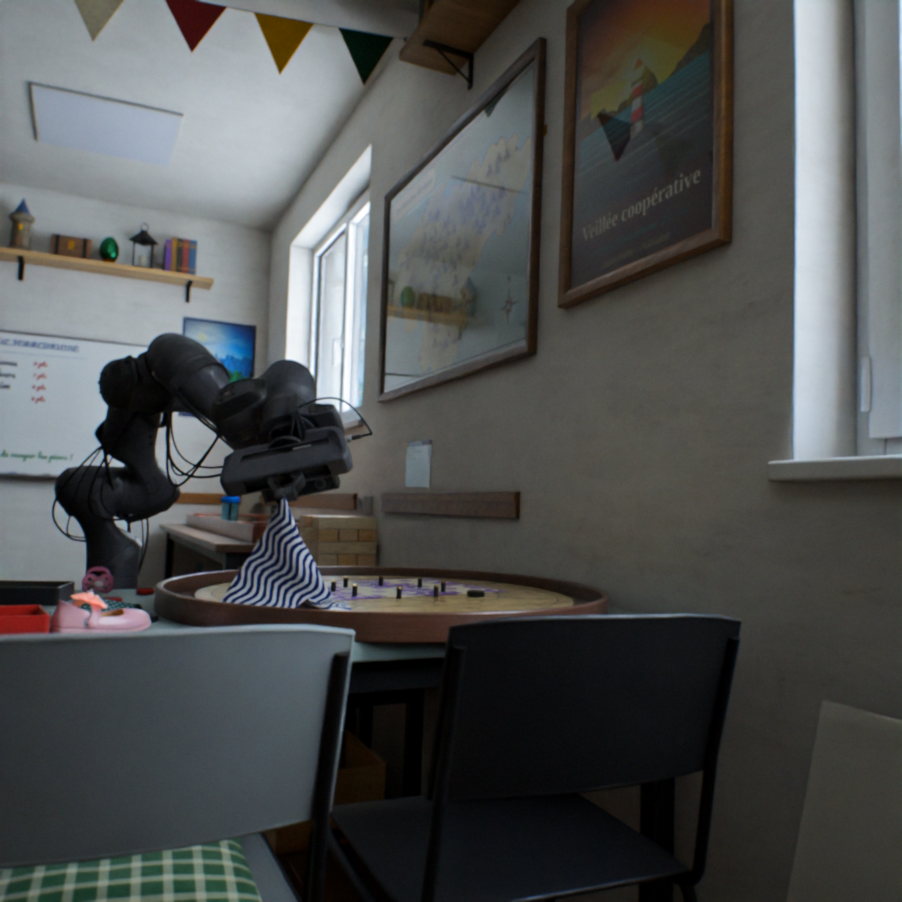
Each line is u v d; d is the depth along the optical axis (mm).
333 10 2434
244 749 753
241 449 1259
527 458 1882
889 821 922
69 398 4418
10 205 4344
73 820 694
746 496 1253
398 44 2604
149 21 2812
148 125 3580
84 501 1755
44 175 4206
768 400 1224
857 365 1231
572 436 1710
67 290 4448
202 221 4770
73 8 2742
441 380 2326
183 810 735
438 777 868
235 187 4289
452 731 859
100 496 1695
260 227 4891
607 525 1577
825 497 1121
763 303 1245
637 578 1484
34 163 4055
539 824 1216
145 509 1841
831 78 1243
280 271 4646
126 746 699
